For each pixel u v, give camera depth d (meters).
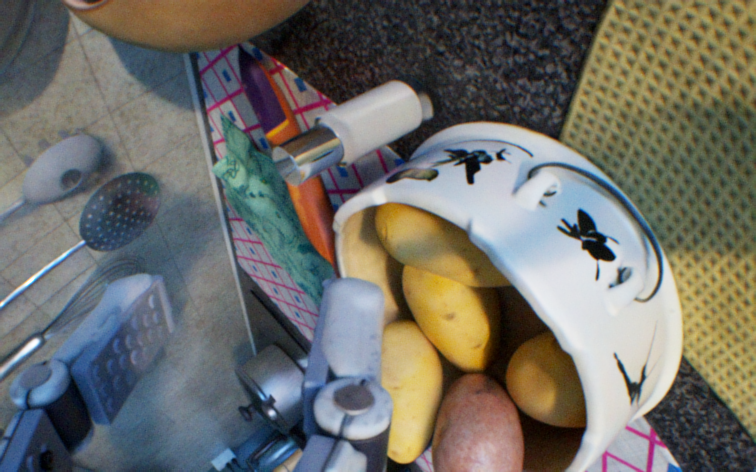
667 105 0.127
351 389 0.071
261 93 0.276
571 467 0.225
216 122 0.460
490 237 0.171
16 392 0.074
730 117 0.109
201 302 0.876
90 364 0.081
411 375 0.293
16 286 0.500
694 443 0.232
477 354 0.296
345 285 0.093
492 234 0.171
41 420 0.072
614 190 0.168
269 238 0.589
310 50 0.266
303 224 0.315
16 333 0.565
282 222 0.518
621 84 0.137
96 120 0.392
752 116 0.101
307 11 0.237
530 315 0.280
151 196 0.464
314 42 0.257
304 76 0.294
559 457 0.269
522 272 0.167
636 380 0.192
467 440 0.252
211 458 2.012
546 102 0.173
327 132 0.212
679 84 0.117
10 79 0.288
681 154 0.137
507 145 0.194
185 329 0.920
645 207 0.169
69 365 0.082
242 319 1.074
